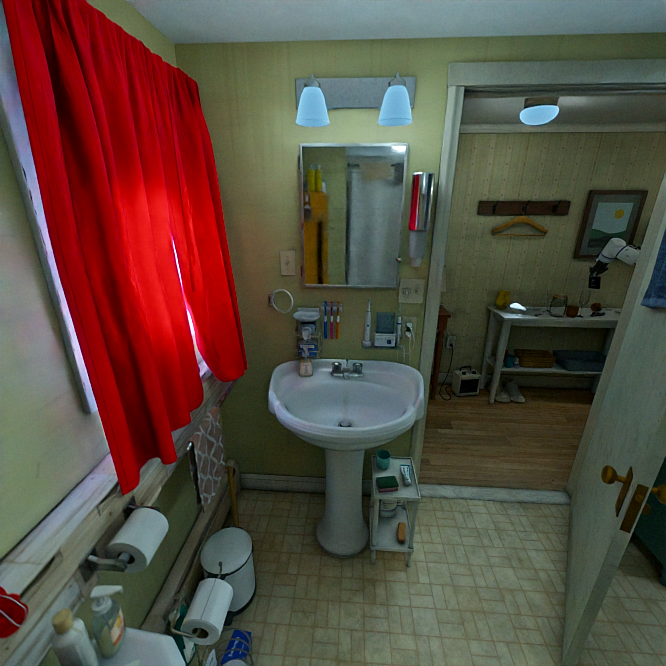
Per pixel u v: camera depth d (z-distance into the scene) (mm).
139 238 981
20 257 729
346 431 1239
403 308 1605
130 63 943
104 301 874
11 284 711
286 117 1363
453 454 2347
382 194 1415
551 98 1848
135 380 952
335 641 1331
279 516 1868
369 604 1456
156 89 1059
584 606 1148
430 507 1930
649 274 1402
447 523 1833
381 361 1673
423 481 2114
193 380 1292
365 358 1707
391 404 1515
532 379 3204
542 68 1238
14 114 688
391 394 1517
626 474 1051
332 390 1599
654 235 1478
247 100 1351
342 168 1390
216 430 1364
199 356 1595
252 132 1389
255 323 1681
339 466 1511
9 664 628
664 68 1215
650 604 1462
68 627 599
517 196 2684
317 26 1172
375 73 1292
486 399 3027
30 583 665
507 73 1250
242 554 1368
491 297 2975
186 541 1498
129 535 837
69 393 865
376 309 1615
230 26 1175
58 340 829
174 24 1164
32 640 673
